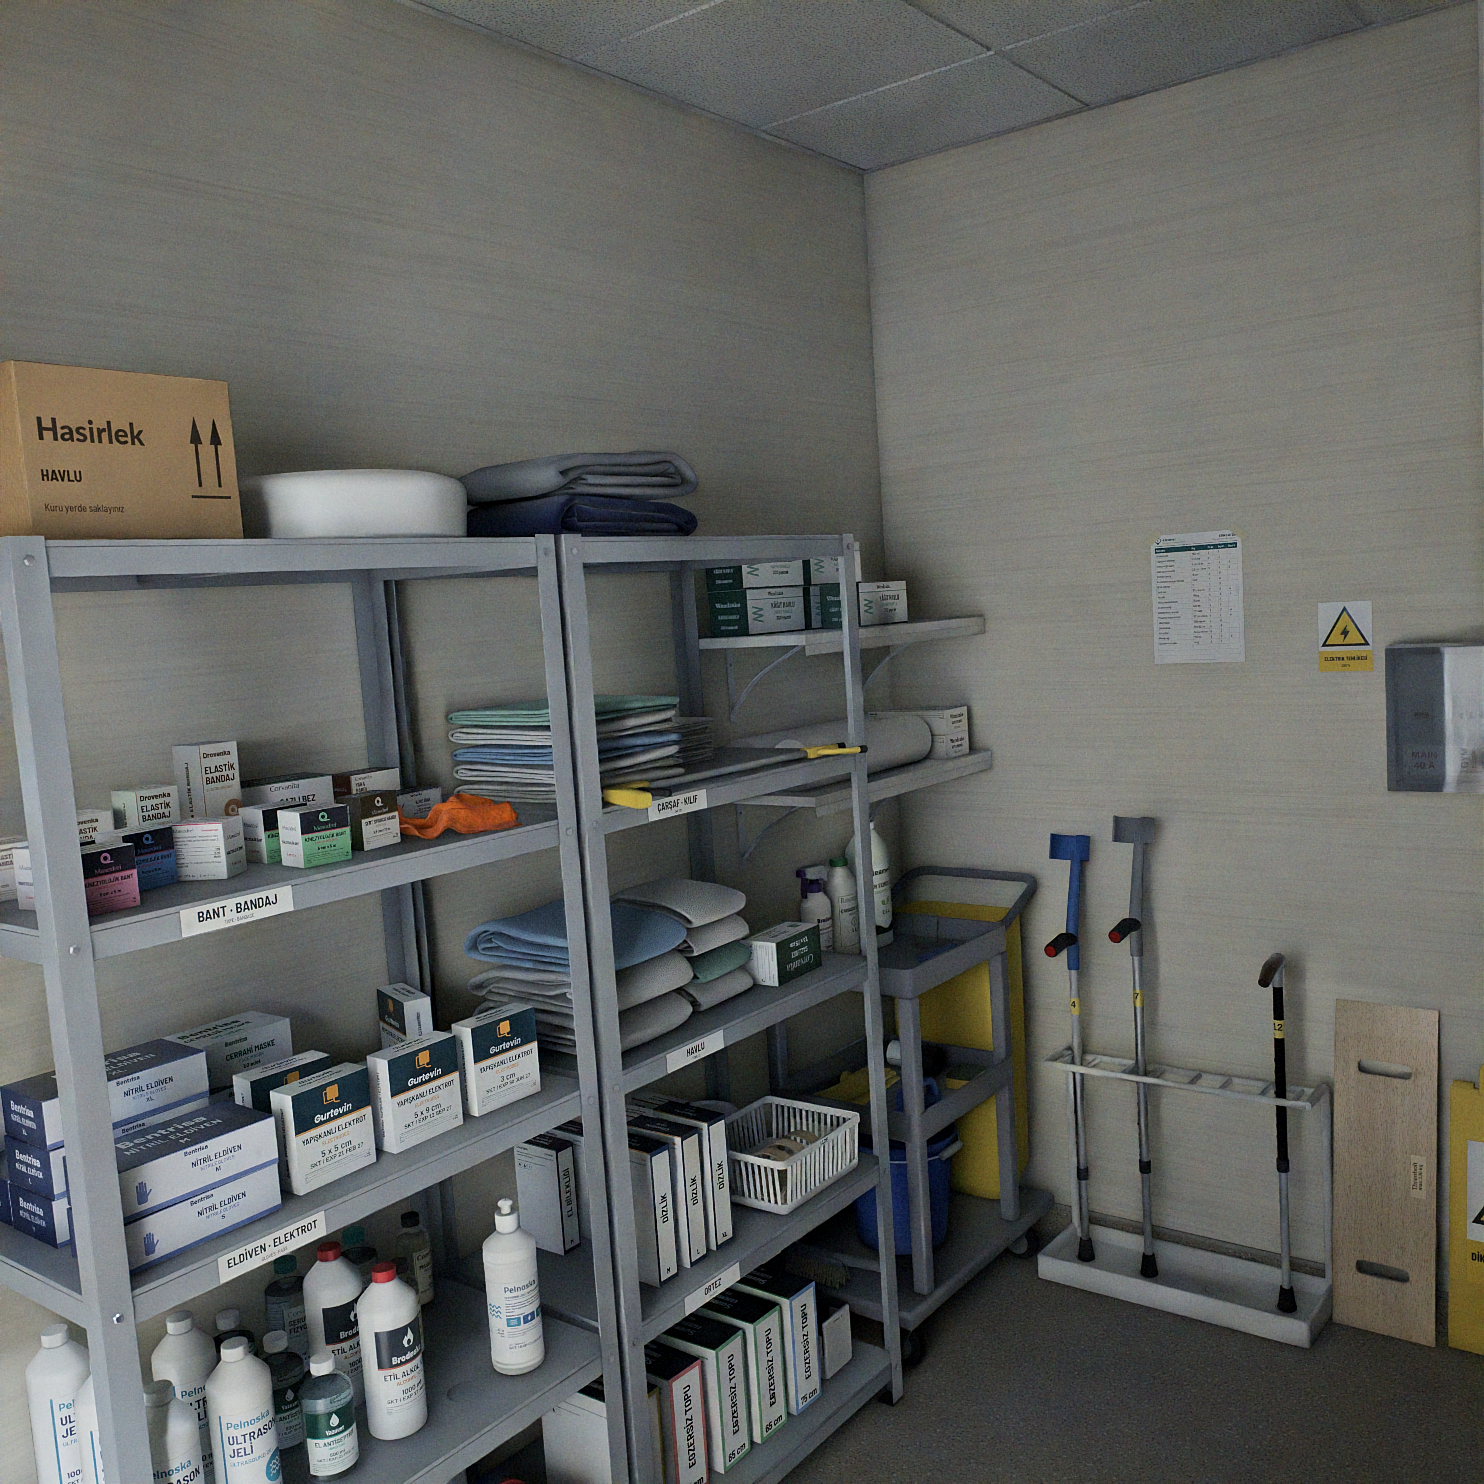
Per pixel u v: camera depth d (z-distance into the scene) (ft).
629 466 7.761
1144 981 11.070
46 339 6.363
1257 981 10.517
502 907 8.595
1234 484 10.180
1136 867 10.606
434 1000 8.156
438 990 8.202
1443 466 9.331
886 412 11.876
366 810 6.321
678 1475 8.039
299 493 6.060
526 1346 6.998
